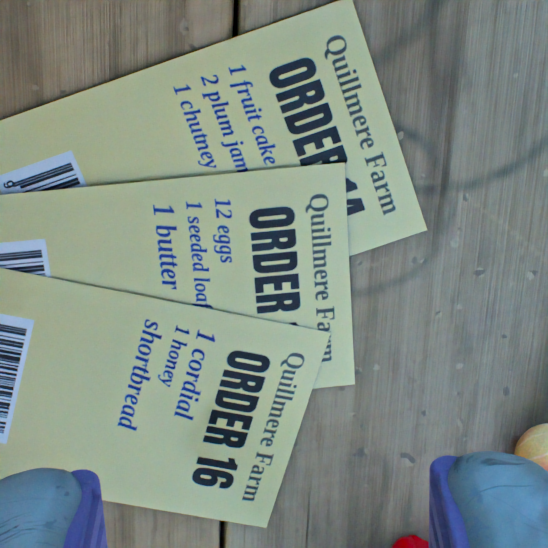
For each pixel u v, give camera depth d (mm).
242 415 464
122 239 433
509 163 432
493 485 160
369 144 425
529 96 423
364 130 423
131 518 481
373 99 419
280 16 407
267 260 439
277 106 418
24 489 163
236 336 450
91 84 412
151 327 447
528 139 429
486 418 472
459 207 437
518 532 154
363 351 458
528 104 424
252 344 452
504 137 428
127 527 483
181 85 413
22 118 414
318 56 412
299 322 450
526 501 158
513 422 474
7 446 463
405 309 452
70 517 160
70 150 420
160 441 466
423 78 418
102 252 434
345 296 447
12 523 159
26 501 161
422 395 467
